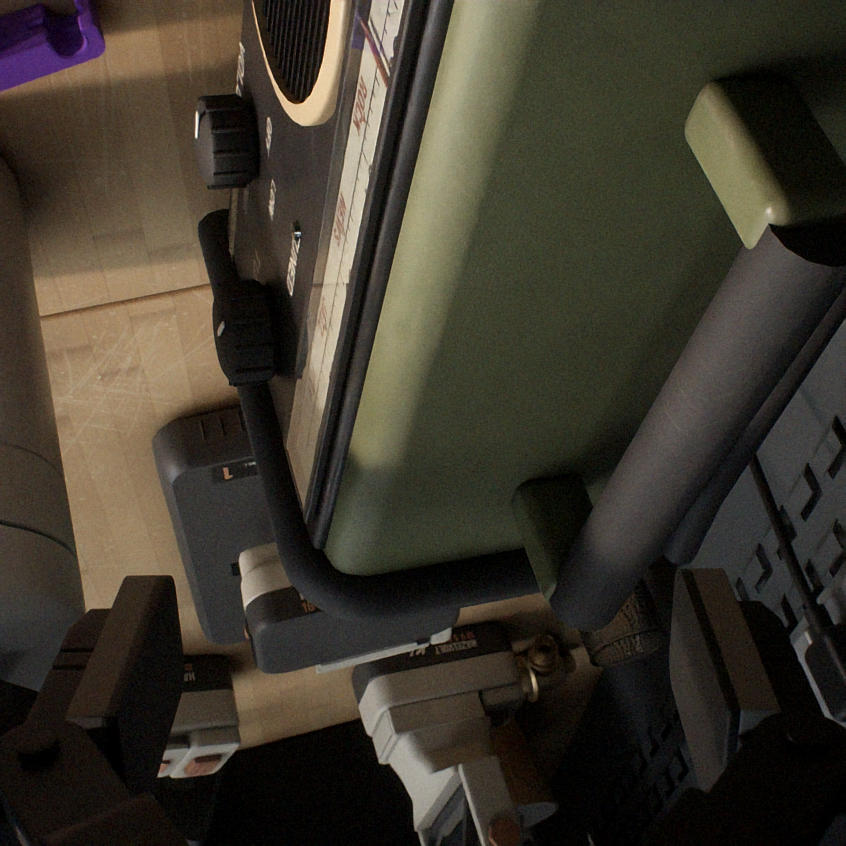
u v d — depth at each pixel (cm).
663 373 37.5
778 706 15.8
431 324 32.2
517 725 121.3
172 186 52.0
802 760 14.7
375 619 44.0
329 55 30.9
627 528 34.4
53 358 59.1
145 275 56.1
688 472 31.7
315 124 34.1
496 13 24.3
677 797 109.1
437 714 98.0
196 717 89.4
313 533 43.1
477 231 29.3
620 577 36.4
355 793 110.9
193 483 65.5
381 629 68.5
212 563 73.6
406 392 34.6
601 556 35.9
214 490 66.7
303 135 36.5
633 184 29.5
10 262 44.8
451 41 25.6
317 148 35.1
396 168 28.8
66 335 58.0
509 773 116.0
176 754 89.2
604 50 25.6
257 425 47.0
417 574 44.1
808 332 27.3
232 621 81.2
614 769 126.8
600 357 35.7
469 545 43.9
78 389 61.7
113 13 44.1
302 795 110.6
